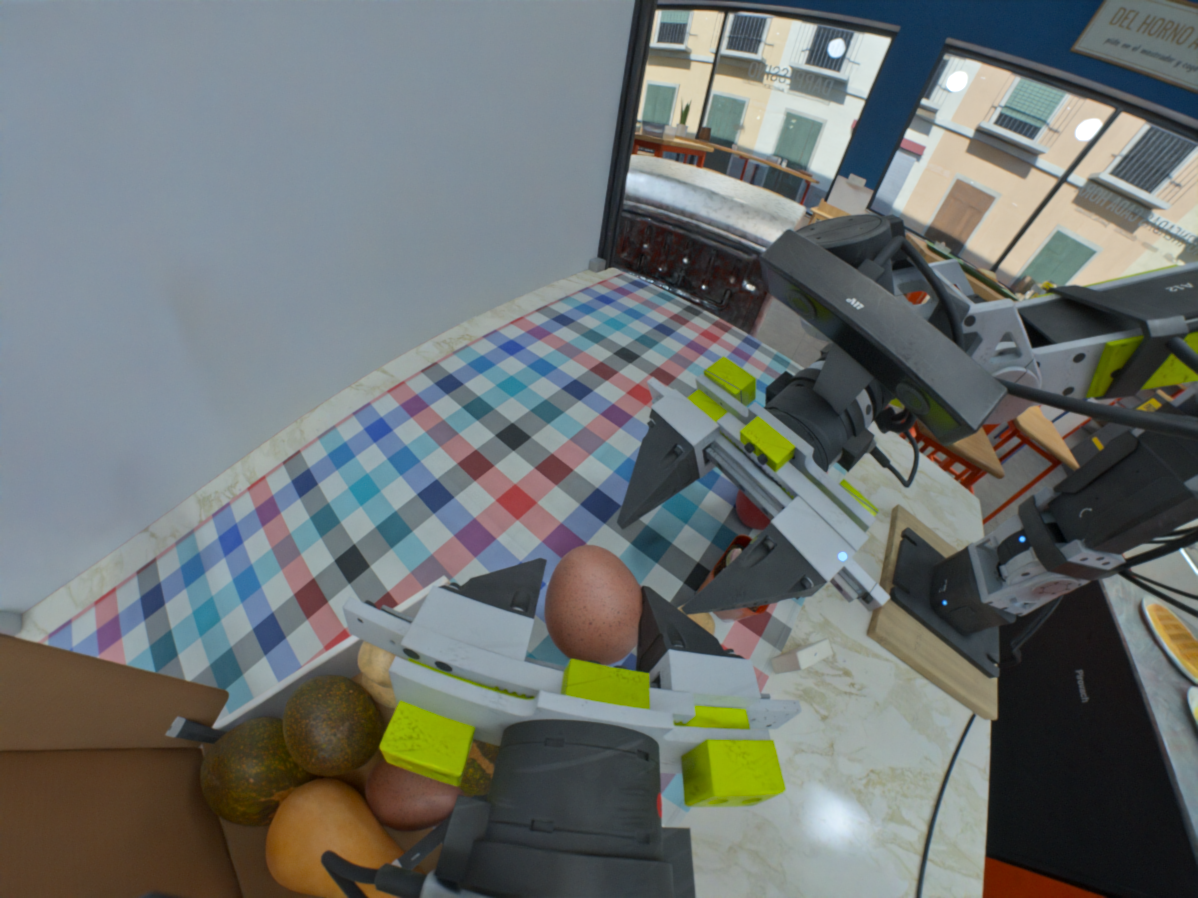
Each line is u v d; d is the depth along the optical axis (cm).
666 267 100.3
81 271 14.5
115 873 5.8
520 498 39.3
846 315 12.4
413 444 41.9
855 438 17.8
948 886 14.9
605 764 7.8
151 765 10.0
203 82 14.6
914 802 19.8
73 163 11.3
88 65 9.4
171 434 26.6
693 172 105.0
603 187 63.8
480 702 9.2
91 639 18.4
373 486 37.4
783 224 76.4
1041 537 19.8
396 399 46.2
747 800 8.4
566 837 5.9
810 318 15.0
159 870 7.2
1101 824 30.6
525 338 57.7
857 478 47.4
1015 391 9.4
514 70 34.0
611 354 57.4
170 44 11.8
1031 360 11.5
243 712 16.1
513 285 63.5
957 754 21.9
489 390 49.2
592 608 17.1
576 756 7.9
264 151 21.1
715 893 16.3
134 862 6.6
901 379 11.7
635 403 50.8
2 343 12.0
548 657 29.0
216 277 24.0
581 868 5.1
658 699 10.9
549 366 53.8
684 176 92.1
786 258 14.1
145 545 25.8
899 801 20.0
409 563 32.6
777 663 28.9
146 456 24.8
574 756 7.9
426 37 24.3
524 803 6.8
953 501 47.0
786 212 83.4
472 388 49.1
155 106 13.2
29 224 10.9
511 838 5.9
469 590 13.7
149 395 23.0
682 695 11.3
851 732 24.9
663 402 22.9
